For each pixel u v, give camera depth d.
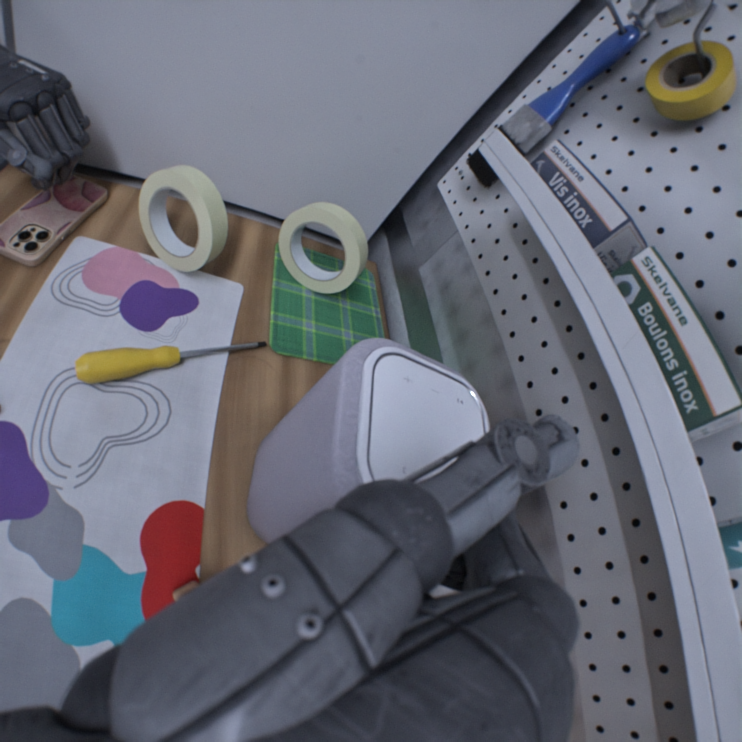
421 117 0.359
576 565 0.199
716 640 0.066
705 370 0.103
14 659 0.124
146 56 0.235
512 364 0.284
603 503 0.194
